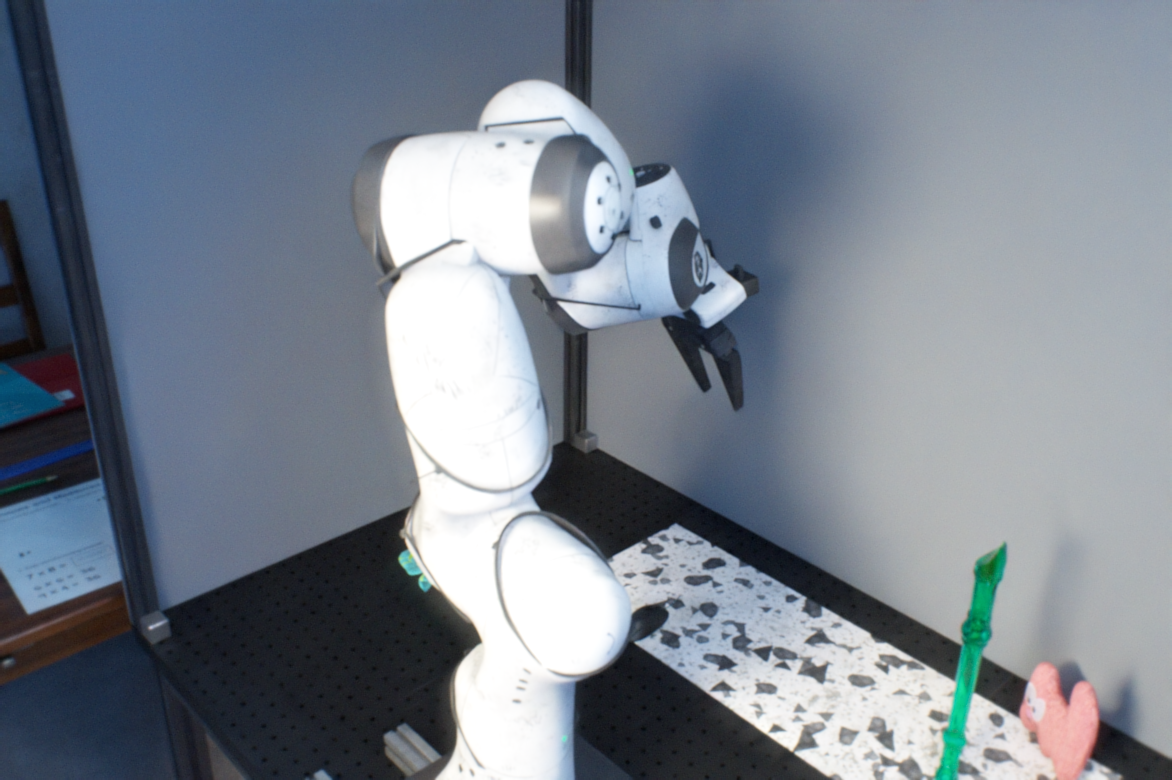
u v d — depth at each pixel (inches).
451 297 31.66
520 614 35.37
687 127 62.04
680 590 62.08
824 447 61.36
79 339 51.09
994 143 48.97
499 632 36.20
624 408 73.24
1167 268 45.04
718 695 54.50
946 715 53.46
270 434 60.89
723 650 57.53
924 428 56.07
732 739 51.95
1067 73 45.76
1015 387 51.64
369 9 56.43
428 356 31.96
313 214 58.16
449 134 34.07
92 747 90.35
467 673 39.99
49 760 89.03
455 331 31.64
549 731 39.88
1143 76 43.62
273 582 62.38
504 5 61.94
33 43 45.66
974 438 54.07
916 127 51.56
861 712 53.56
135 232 52.09
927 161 51.65
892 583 60.55
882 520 59.80
